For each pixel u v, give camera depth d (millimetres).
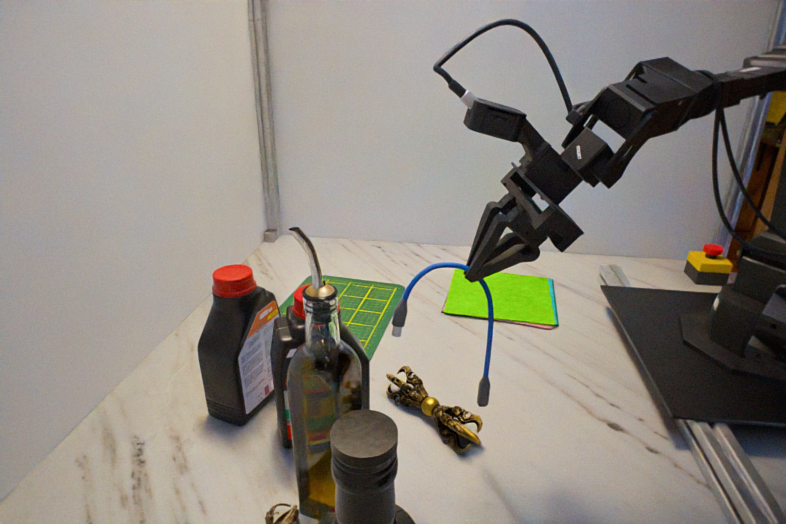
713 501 540
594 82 1057
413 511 532
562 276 1093
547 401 703
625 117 421
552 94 1079
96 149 646
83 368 648
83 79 611
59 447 605
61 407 612
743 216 4049
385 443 218
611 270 1045
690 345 745
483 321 910
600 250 1208
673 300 893
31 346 560
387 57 1097
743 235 4004
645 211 1153
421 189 1210
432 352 816
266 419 663
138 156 736
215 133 970
